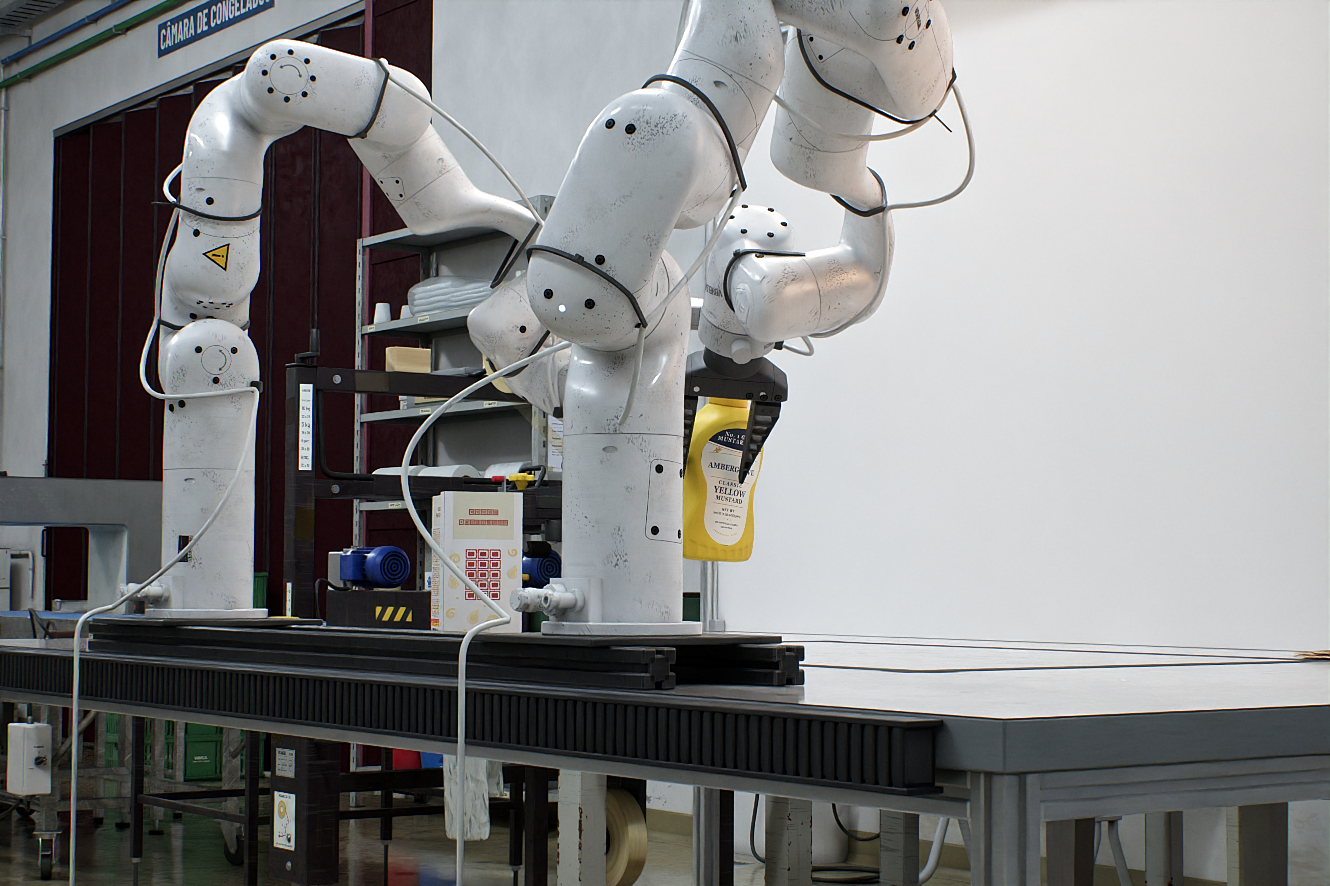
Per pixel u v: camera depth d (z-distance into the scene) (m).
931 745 1.383
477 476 8.398
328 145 10.039
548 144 8.488
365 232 9.632
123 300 11.808
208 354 2.384
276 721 2.026
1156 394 2.863
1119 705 1.491
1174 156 2.854
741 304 2.078
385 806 6.296
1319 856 5.735
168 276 2.484
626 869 4.714
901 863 3.589
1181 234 2.840
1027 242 3.055
